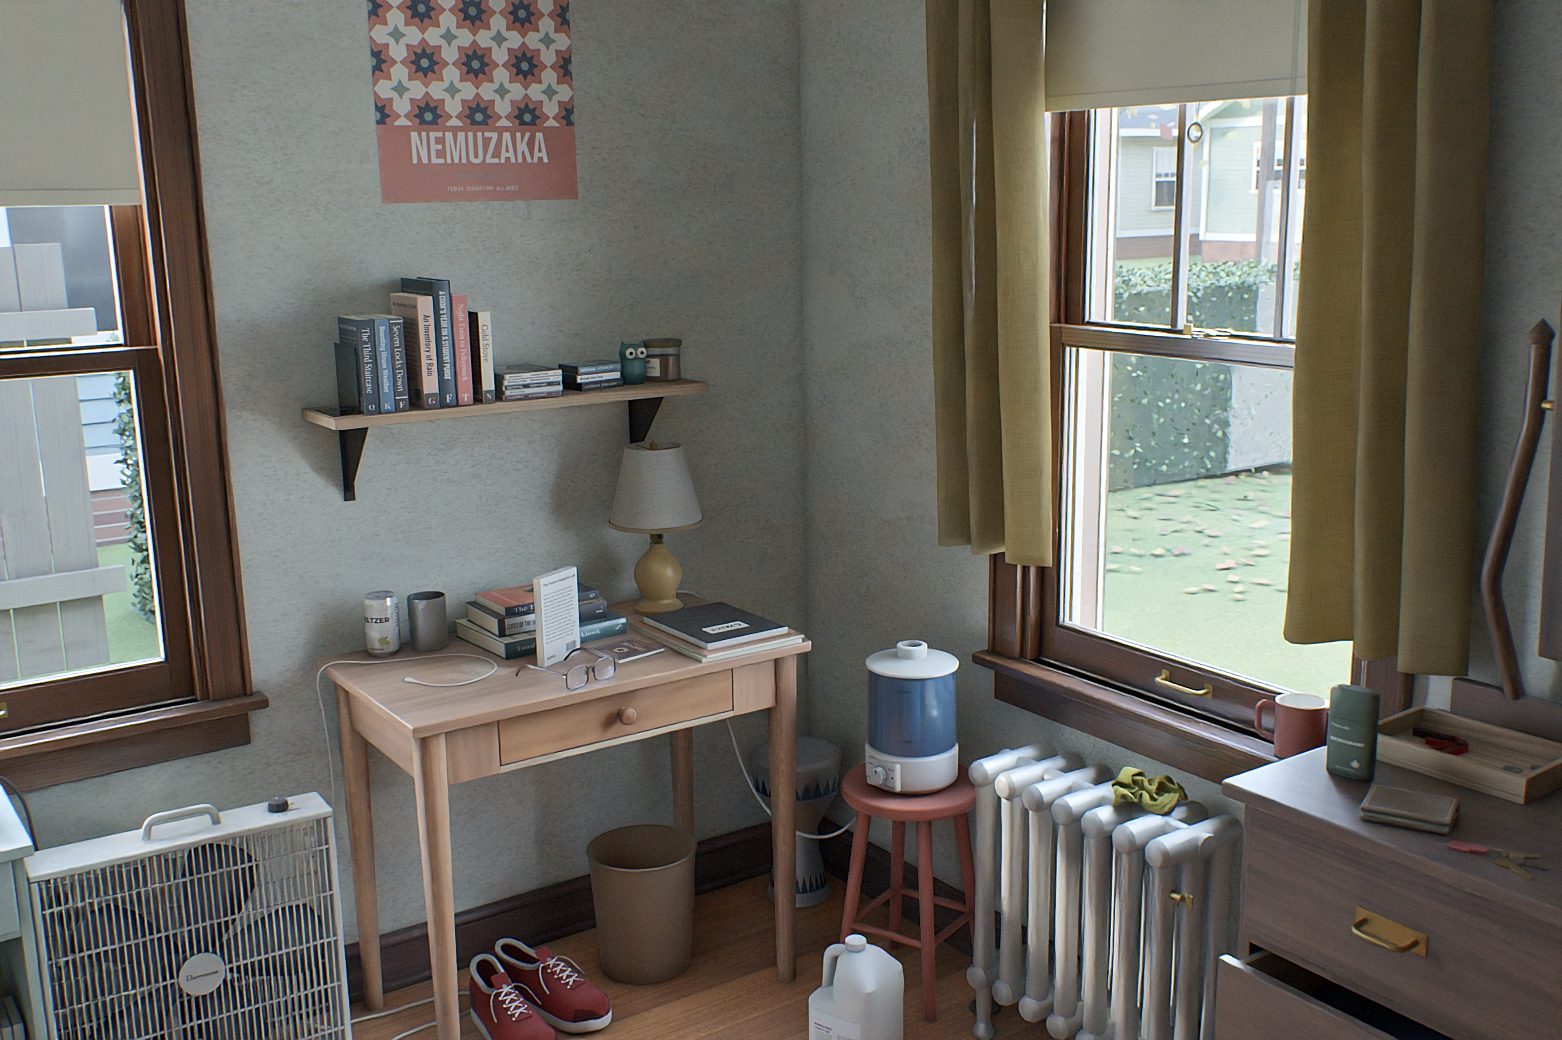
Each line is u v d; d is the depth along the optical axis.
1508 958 1.782
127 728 2.847
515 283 3.184
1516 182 2.161
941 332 3.023
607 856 3.394
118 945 2.713
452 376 2.958
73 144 2.679
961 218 2.966
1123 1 2.696
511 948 3.247
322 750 3.122
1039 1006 2.896
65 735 2.794
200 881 2.816
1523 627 2.244
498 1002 3.041
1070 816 2.741
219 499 2.902
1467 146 2.112
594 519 3.385
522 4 3.088
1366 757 2.059
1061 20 2.820
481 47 3.055
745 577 3.642
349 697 3.033
